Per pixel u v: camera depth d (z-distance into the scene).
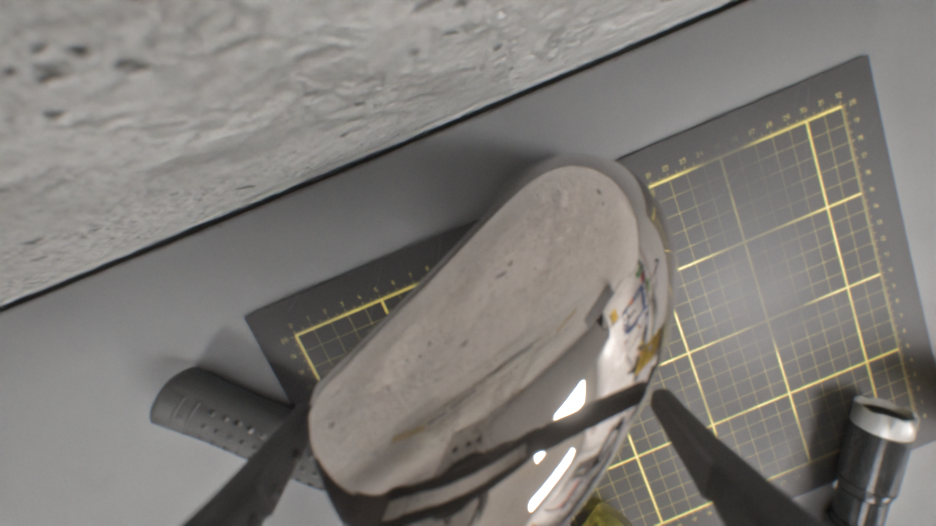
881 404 0.219
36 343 0.193
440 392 0.078
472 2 0.089
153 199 0.131
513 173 0.196
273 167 0.151
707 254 0.207
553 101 0.192
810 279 0.214
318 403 0.090
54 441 0.201
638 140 0.198
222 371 0.201
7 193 0.088
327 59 0.087
